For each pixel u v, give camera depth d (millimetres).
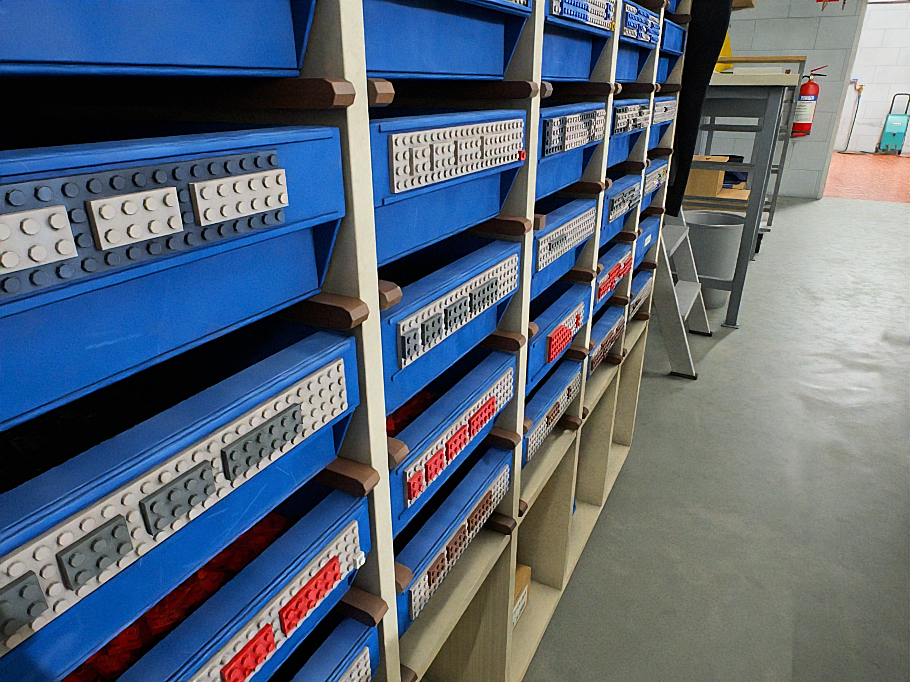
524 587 948
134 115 366
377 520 397
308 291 329
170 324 253
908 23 7731
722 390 1826
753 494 1361
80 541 207
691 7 1057
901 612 1053
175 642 283
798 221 4095
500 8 418
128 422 379
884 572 1140
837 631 1017
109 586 224
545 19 495
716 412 1703
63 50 196
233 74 259
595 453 1175
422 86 519
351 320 320
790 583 1117
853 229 3870
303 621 344
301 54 287
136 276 211
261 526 410
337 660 401
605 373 1045
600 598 1086
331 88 274
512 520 667
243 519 316
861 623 1032
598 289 829
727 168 3284
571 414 877
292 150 269
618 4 661
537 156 537
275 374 294
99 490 213
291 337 362
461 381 533
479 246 561
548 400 734
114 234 194
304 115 306
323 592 348
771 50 4694
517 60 489
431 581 489
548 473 784
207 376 417
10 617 189
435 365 482
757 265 3092
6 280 171
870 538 1227
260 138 249
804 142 4810
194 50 239
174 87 320
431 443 454
